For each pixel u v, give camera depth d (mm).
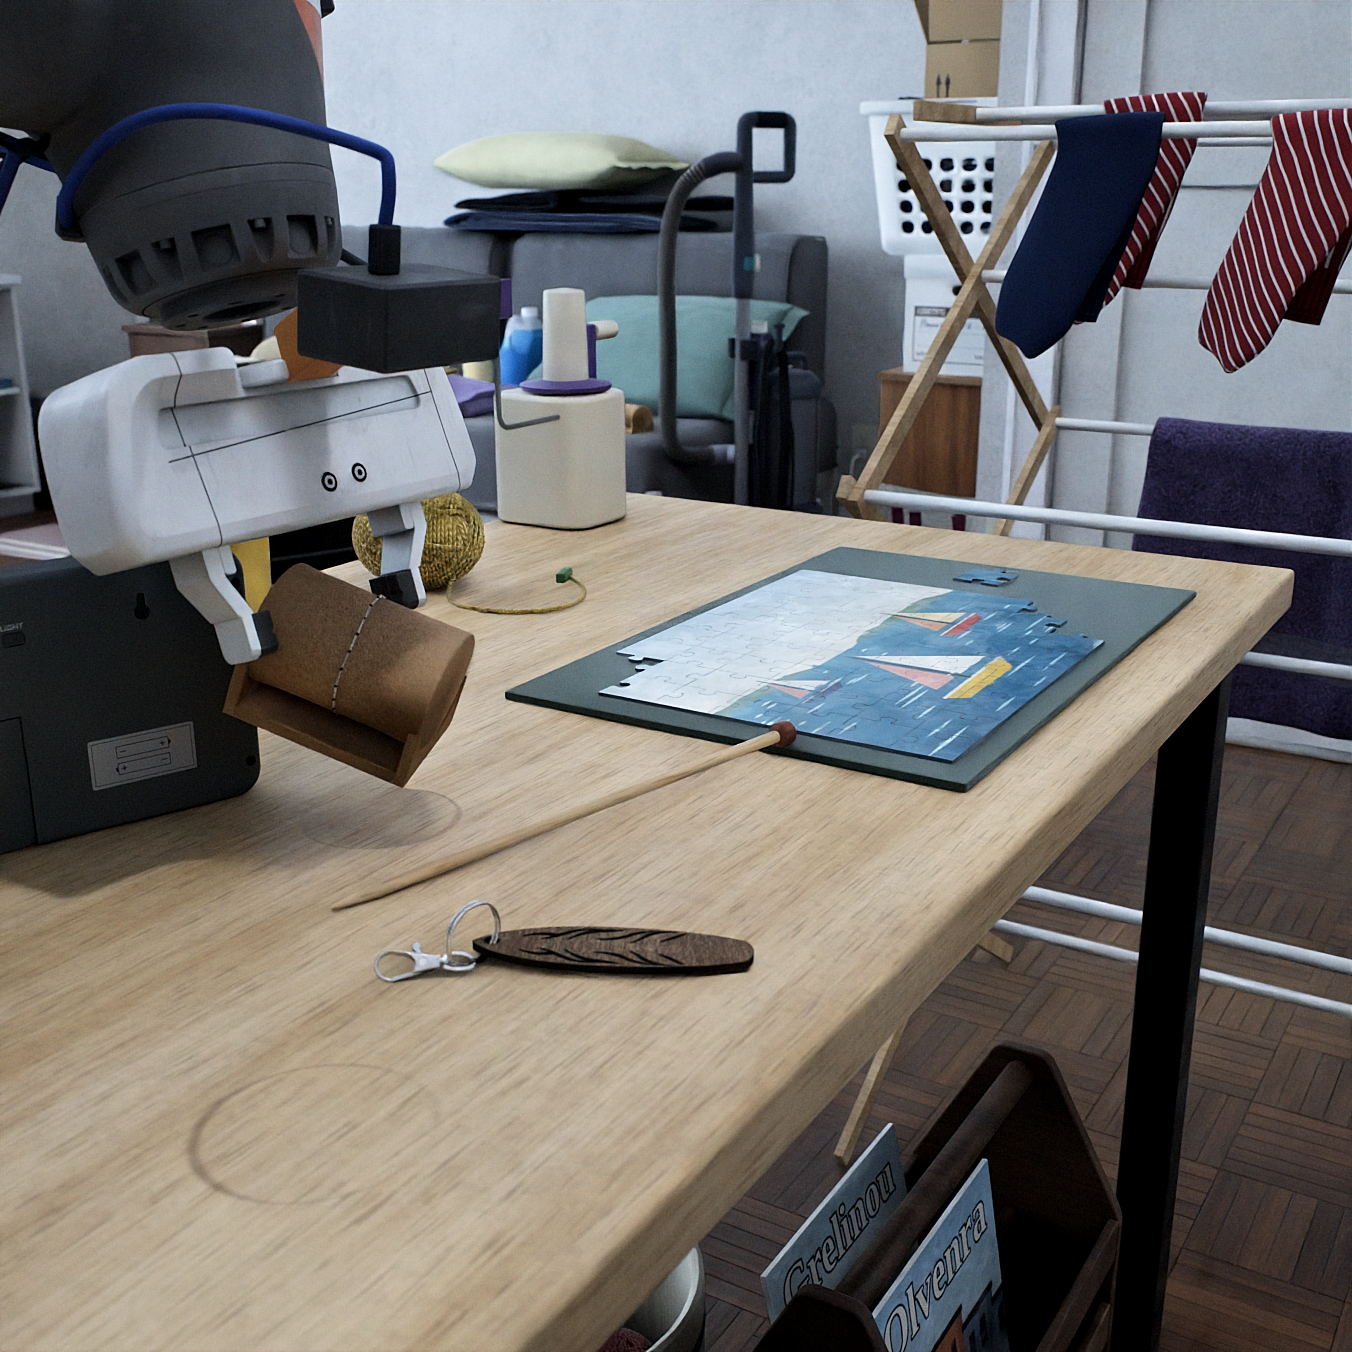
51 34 551
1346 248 1273
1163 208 1438
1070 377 2929
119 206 597
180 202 593
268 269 615
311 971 562
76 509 579
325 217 631
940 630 961
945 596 1039
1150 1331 1292
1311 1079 1845
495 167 4204
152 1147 460
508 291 1147
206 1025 526
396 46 4672
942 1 3419
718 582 1105
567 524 1264
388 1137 464
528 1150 458
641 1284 433
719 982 554
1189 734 1142
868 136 3983
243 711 653
